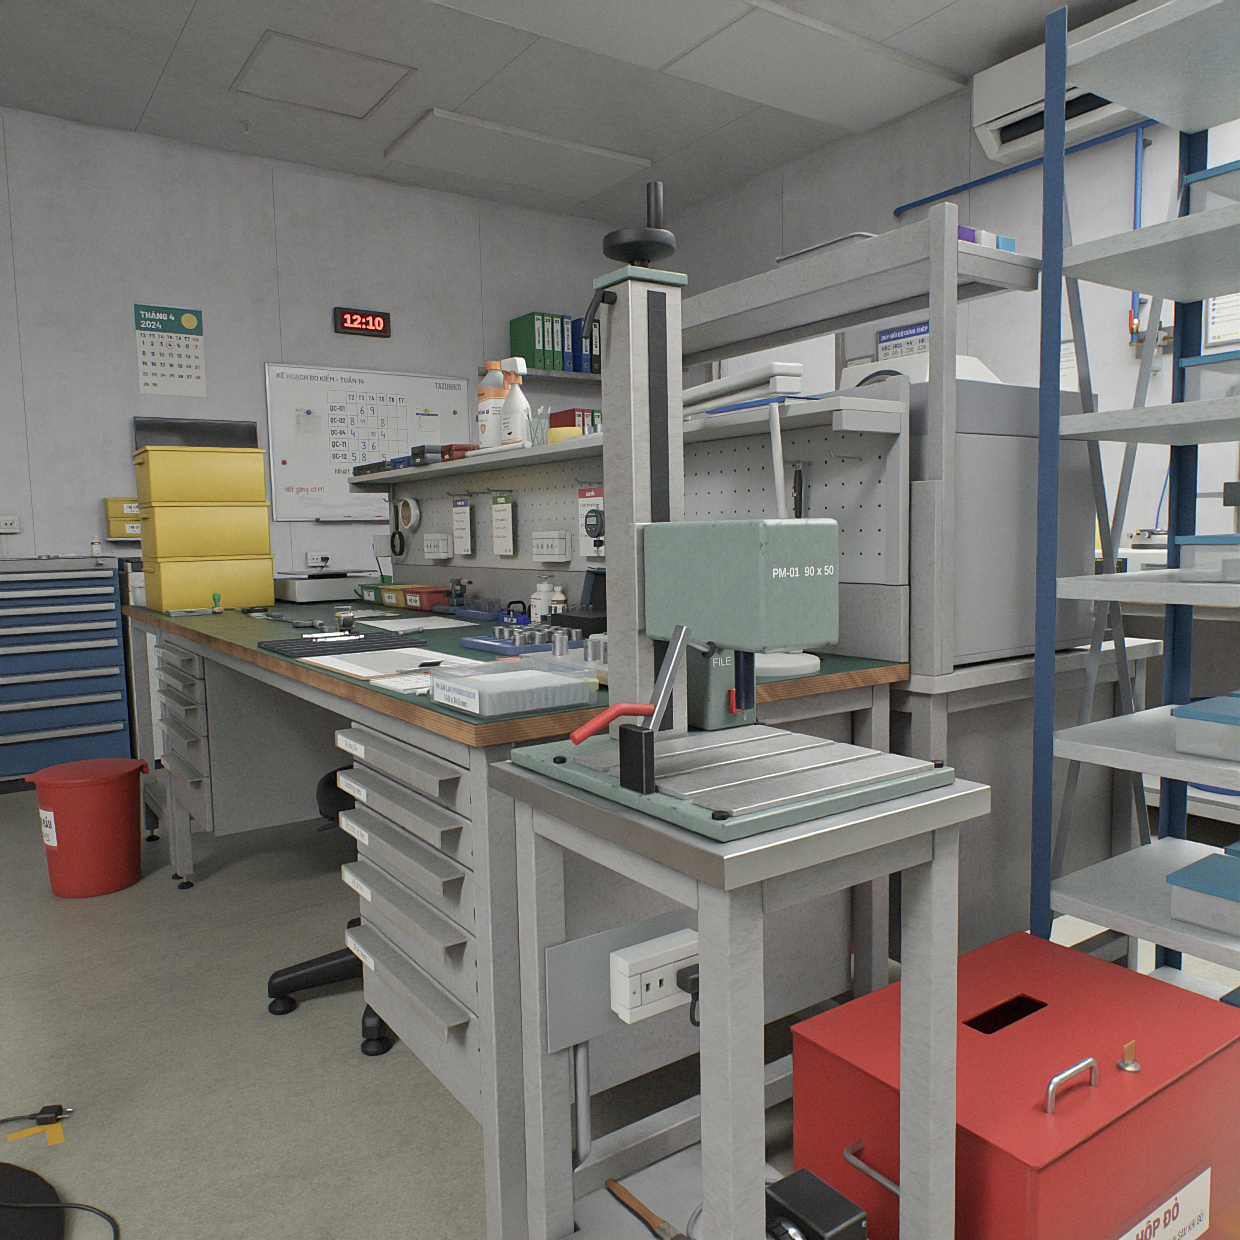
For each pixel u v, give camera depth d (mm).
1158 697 3741
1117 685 1917
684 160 5039
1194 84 1580
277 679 1844
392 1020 1464
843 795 873
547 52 3873
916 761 965
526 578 2484
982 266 1512
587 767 994
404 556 3149
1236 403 1349
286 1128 1691
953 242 1470
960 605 1566
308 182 5035
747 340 2135
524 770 1053
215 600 2848
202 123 4466
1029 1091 1155
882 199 4642
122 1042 1994
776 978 1499
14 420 4376
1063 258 1538
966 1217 1099
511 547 2491
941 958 959
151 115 4370
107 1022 2078
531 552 2471
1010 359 4153
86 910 2712
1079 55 1494
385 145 4762
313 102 4274
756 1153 831
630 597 1076
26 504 4422
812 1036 1290
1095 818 1916
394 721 1368
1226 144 3416
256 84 4093
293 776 2598
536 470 2422
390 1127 1688
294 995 2182
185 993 2203
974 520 1573
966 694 1590
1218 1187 1274
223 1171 1580
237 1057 1926
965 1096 1148
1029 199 4032
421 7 3523
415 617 2557
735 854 769
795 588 919
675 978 1127
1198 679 3616
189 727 2600
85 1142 1664
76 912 2699
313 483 5134
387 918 1451
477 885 1182
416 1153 1615
